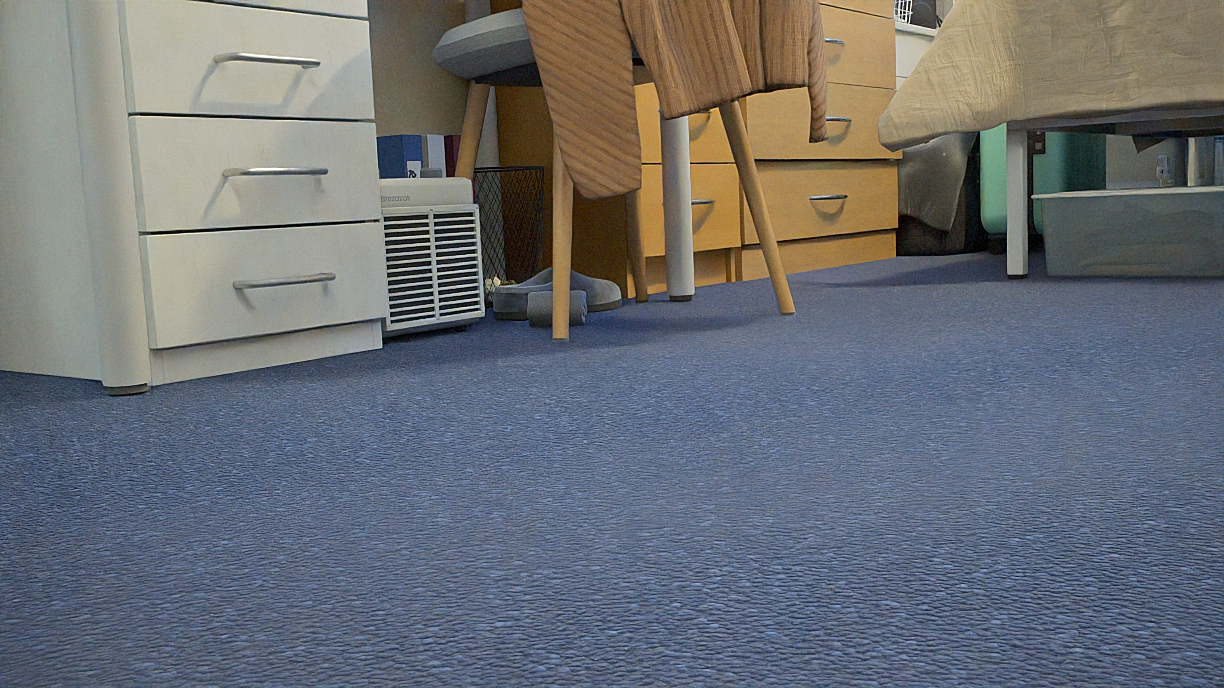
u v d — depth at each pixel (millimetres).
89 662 527
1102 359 1266
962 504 720
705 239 2479
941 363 1290
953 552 628
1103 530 655
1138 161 4037
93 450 1016
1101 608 536
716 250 2572
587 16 1533
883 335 1555
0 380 1505
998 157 3068
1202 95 2030
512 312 1959
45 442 1063
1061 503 713
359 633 548
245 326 1469
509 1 2395
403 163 2007
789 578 598
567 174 1664
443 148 2072
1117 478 766
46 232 1495
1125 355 1287
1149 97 2084
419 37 2402
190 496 832
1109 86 2128
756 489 780
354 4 1585
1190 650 485
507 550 668
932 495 744
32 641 557
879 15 3090
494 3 2419
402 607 580
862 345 1466
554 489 804
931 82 2230
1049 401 1041
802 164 2791
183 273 1399
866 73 3035
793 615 545
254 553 685
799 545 652
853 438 924
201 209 1414
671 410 1081
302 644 537
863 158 3008
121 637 556
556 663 501
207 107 1416
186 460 956
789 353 1424
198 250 1413
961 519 688
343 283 1587
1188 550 613
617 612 560
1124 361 1246
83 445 1040
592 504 760
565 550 663
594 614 559
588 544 672
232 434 1061
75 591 629
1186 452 828
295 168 1476
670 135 2143
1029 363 1262
